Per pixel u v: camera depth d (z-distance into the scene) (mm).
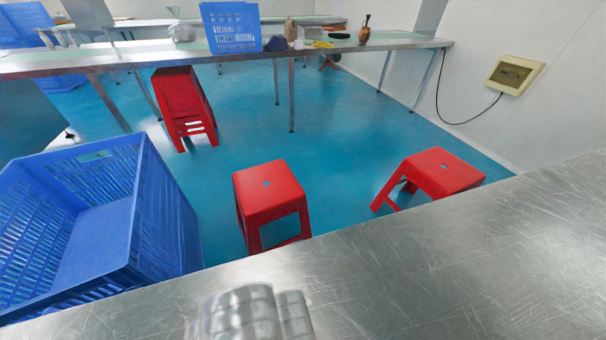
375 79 3010
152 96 2708
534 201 410
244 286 177
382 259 320
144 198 600
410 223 370
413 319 260
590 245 336
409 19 2253
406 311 267
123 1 3532
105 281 419
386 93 2812
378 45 1640
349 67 3615
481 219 377
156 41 1740
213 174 1553
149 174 718
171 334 247
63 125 1850
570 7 1176
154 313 264
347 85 3052
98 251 751
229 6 1191
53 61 1245
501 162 1669
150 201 646
